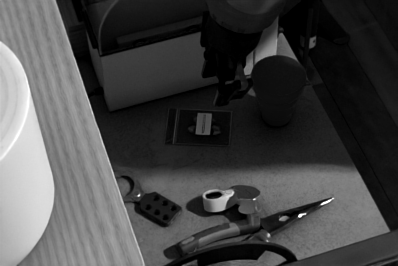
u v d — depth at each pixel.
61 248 0.625
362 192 1.336
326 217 1.311
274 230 1.281
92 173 0.663
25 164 0.573
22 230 0.600
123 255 0.620
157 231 1.305
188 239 1.269
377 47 2.745
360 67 2.697
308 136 1.402
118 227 0.634
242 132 1.410
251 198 1.282
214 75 1.345
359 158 2.493
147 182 1.358
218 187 1.349
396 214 2.380
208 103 1.448
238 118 1.427
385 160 2.487
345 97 2.627
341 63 2.708
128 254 0.621
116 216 0.640
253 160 1.377
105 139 1.410
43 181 0.613
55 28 0.755
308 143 1.394
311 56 2.729
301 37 2.705
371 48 2.743
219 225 1.285
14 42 0.746
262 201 1.331
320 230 1.298
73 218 0.640
